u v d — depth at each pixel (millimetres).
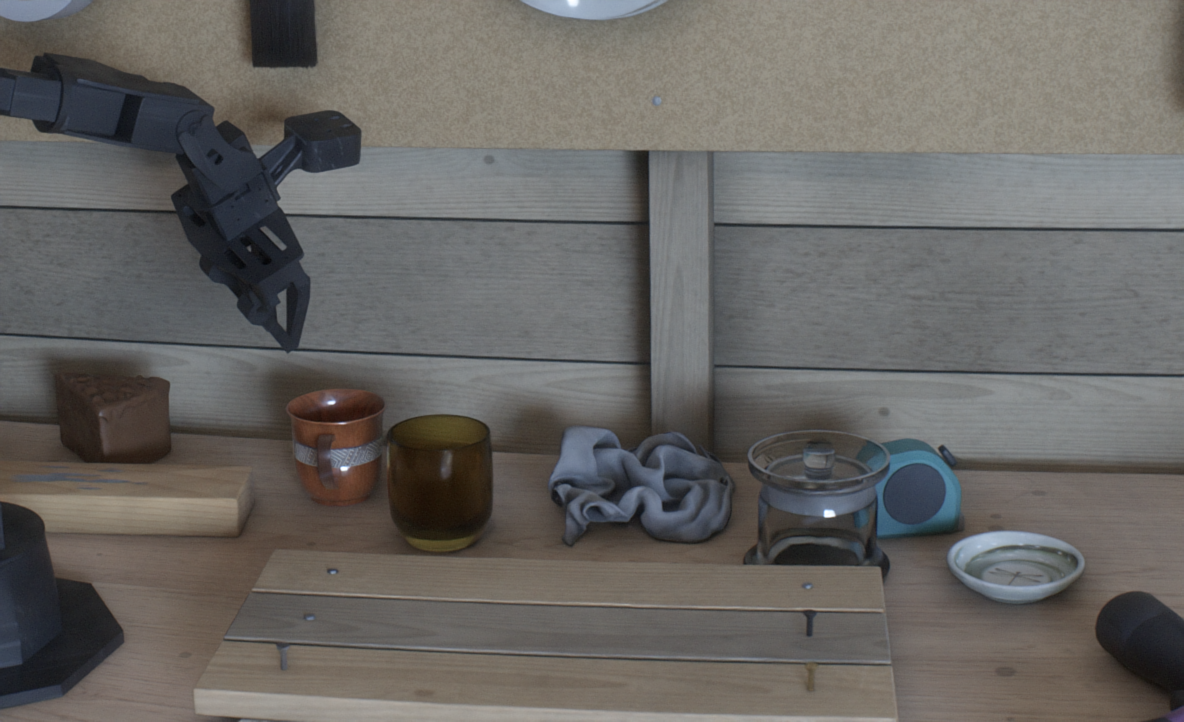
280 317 1732
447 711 1136
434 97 1588
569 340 1660
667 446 1509
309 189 1704
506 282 1667
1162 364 1518
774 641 1186
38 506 1509
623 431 1660
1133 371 1526
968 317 1559
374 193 1687
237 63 1632
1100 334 1530
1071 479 1487
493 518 1500
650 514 1431
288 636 1236
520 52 1561
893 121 1486
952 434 1578
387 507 1533
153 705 1229
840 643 1175
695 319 1576
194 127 1352
